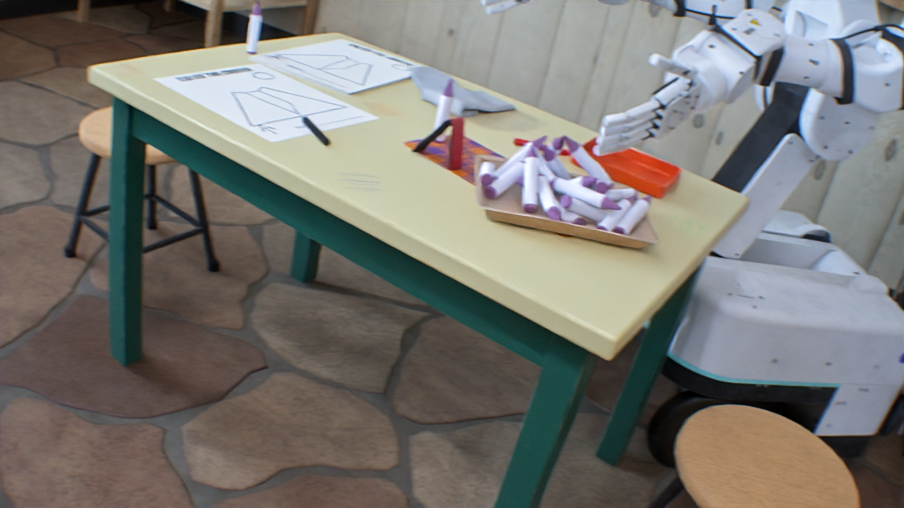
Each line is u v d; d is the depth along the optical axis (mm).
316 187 907
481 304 866
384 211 878
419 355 1604
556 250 881
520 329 845
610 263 880
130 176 1202
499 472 1338
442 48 2931
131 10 3620
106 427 1220
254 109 1085
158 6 3777
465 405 1488
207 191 2058
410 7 2961
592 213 942
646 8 2440
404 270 917
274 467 1236
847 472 977
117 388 1310
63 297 1503
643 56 2494
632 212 952
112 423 1236
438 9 2892
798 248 1589
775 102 1386
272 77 1231
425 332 1684
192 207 1961
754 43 1073
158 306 1555
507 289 791
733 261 1425
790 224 1678
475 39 2839
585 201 936
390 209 886
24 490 1052
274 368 1470
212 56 1276
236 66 1246
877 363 1355
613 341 737
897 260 2180
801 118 1286
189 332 1503
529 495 890
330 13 3194
